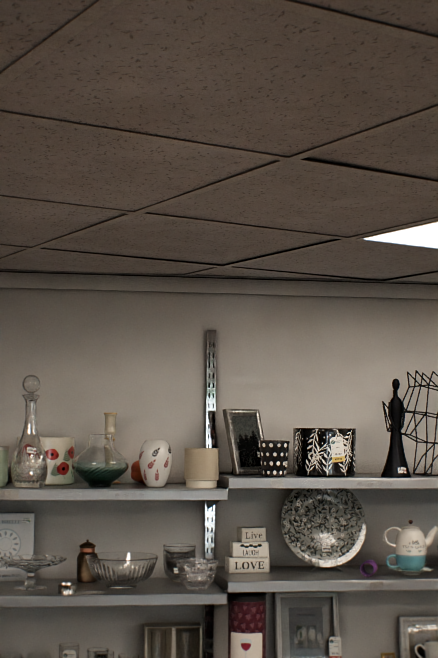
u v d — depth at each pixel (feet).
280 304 11.834
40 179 7.198
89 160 6.677
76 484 10.970
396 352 11.978
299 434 10.904
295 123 5.829
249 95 5.322
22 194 7.695
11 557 10.976
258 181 7.220
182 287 11.653
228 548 11.520
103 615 11.270
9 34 4.561
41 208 8.199
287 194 7.579
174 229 9.001
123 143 6.296
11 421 11.306
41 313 11.449
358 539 11.260
